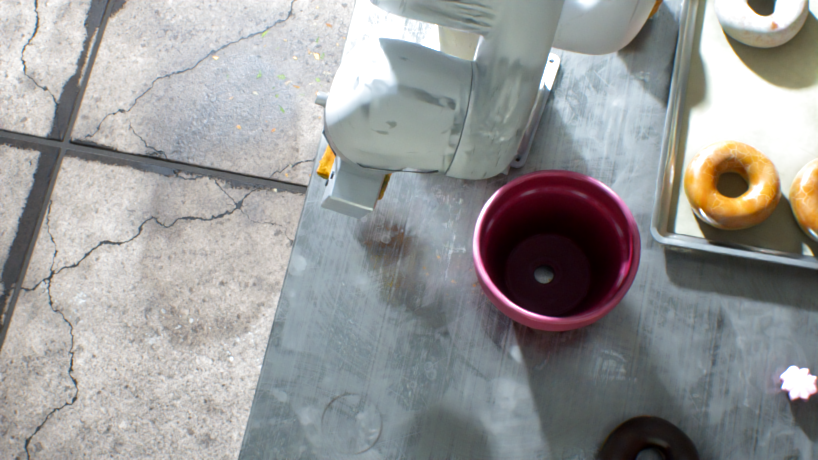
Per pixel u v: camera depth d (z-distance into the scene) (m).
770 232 0.976
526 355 0.969
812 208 0.946
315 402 0.975
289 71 2.087
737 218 0.951
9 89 2.134
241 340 1.939
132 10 2.159
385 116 0.598
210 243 2.000
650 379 0.953
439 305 0.990
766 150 0.998
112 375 1.944
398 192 1.026
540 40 0.594
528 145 1.020
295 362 0.987
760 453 0.926
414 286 0.997
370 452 0.957
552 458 0.941
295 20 2.118
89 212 2.041
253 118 2.065
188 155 2.056
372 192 0.716
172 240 2.009
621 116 1.027
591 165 1.015
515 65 0.597
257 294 1.963
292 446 0.965
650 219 0.995
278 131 2.052
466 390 0.965
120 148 2.073
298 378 0.983
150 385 1.932
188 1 2.153
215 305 1.964
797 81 1.015
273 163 2.034
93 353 1.960
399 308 0.993
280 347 0.993
